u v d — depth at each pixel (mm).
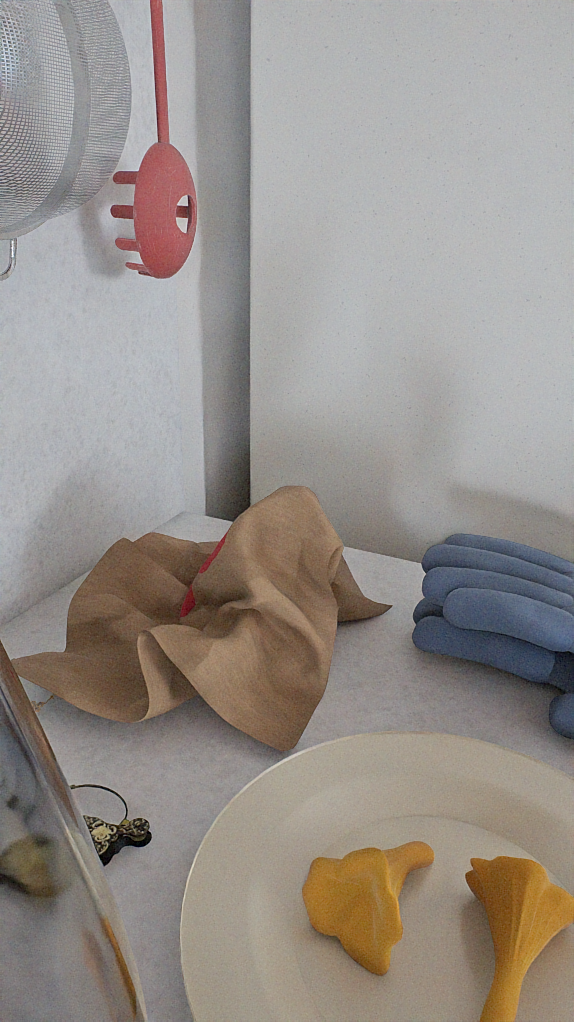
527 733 394
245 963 254
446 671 445
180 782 356
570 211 493
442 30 487
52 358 476
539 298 520
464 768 345
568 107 472
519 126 488
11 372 446
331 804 327
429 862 304
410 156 524
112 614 452
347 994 257
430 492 608
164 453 615
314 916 279
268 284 606
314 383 619
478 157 505
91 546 549
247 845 301
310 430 637
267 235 591
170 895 298
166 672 394
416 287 555
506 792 332
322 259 579
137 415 571
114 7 465
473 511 598
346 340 594
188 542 533
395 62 507
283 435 650
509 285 526
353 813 328
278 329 616
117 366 538
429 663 453
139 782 356
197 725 395
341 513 652
